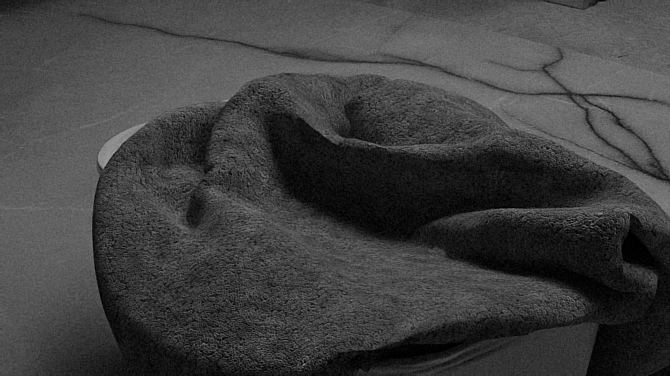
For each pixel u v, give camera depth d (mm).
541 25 1133
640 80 949
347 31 1099
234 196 458
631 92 916
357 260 422
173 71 983
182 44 1068
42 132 843
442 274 395
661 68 994
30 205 711
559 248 376
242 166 466
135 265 417
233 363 353
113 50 1057
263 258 388
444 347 367
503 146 436
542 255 387
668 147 793
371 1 1230
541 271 397
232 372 352
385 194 468
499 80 944
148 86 944
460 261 419
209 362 360
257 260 387
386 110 505
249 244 395
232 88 931
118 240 428
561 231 375
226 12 1185
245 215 416
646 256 396
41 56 1050
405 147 447
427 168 443
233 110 488
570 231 372
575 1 1204
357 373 346
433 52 1025
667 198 705
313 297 363
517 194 439
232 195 457
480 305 354
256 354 350
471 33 1090
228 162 464
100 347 544
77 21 1178
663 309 424
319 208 464
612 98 900
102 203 444
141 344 389
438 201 459
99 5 1245
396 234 458
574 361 424
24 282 609
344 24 1125
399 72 966
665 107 880
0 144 821
